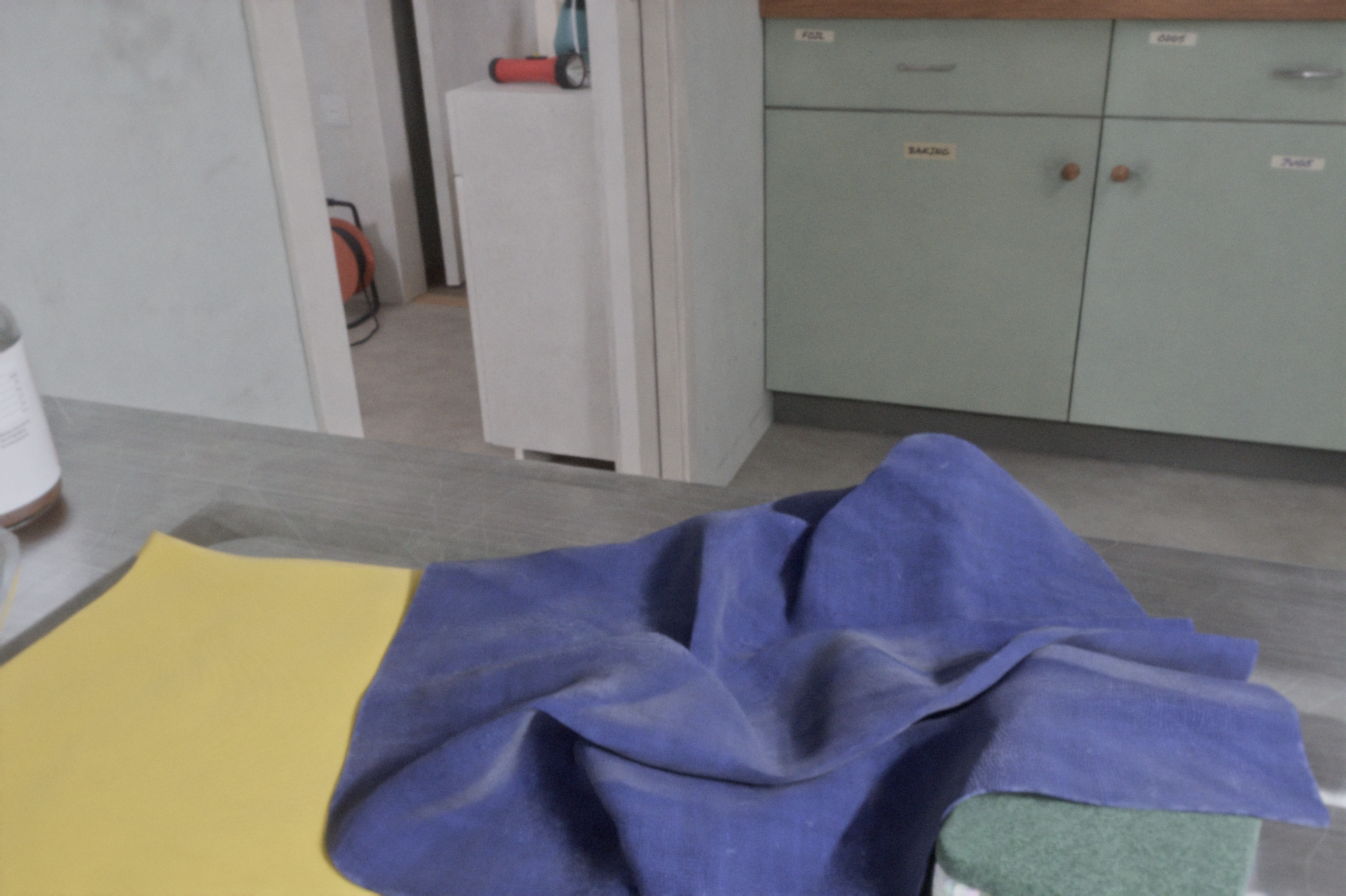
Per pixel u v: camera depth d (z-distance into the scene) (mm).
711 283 2220
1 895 320
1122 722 313
